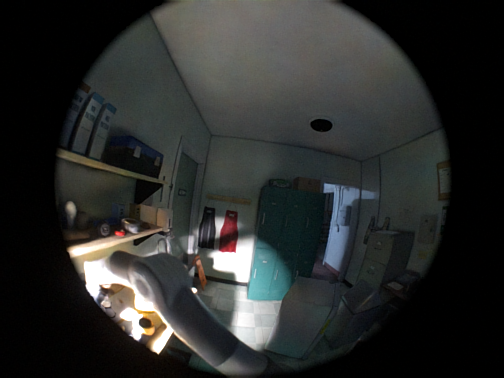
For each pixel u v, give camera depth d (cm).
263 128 215.5
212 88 132.5
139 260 17.0
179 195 183.7
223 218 244.7
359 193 256.2
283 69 97.9
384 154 191.0
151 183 86.9
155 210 115.8
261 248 197.3
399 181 151.4
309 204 206.6
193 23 52.0
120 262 18.1
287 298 89.1
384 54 44.3
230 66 100.6
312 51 71.7
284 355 67.7
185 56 84.6
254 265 193.6
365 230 217.9
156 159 75.6
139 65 54.6
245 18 51.7
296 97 132.5
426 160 95.0
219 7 41.6
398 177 154.3
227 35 66.9
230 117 193.4
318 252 466.1
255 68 101.4
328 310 70.0
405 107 79.0
